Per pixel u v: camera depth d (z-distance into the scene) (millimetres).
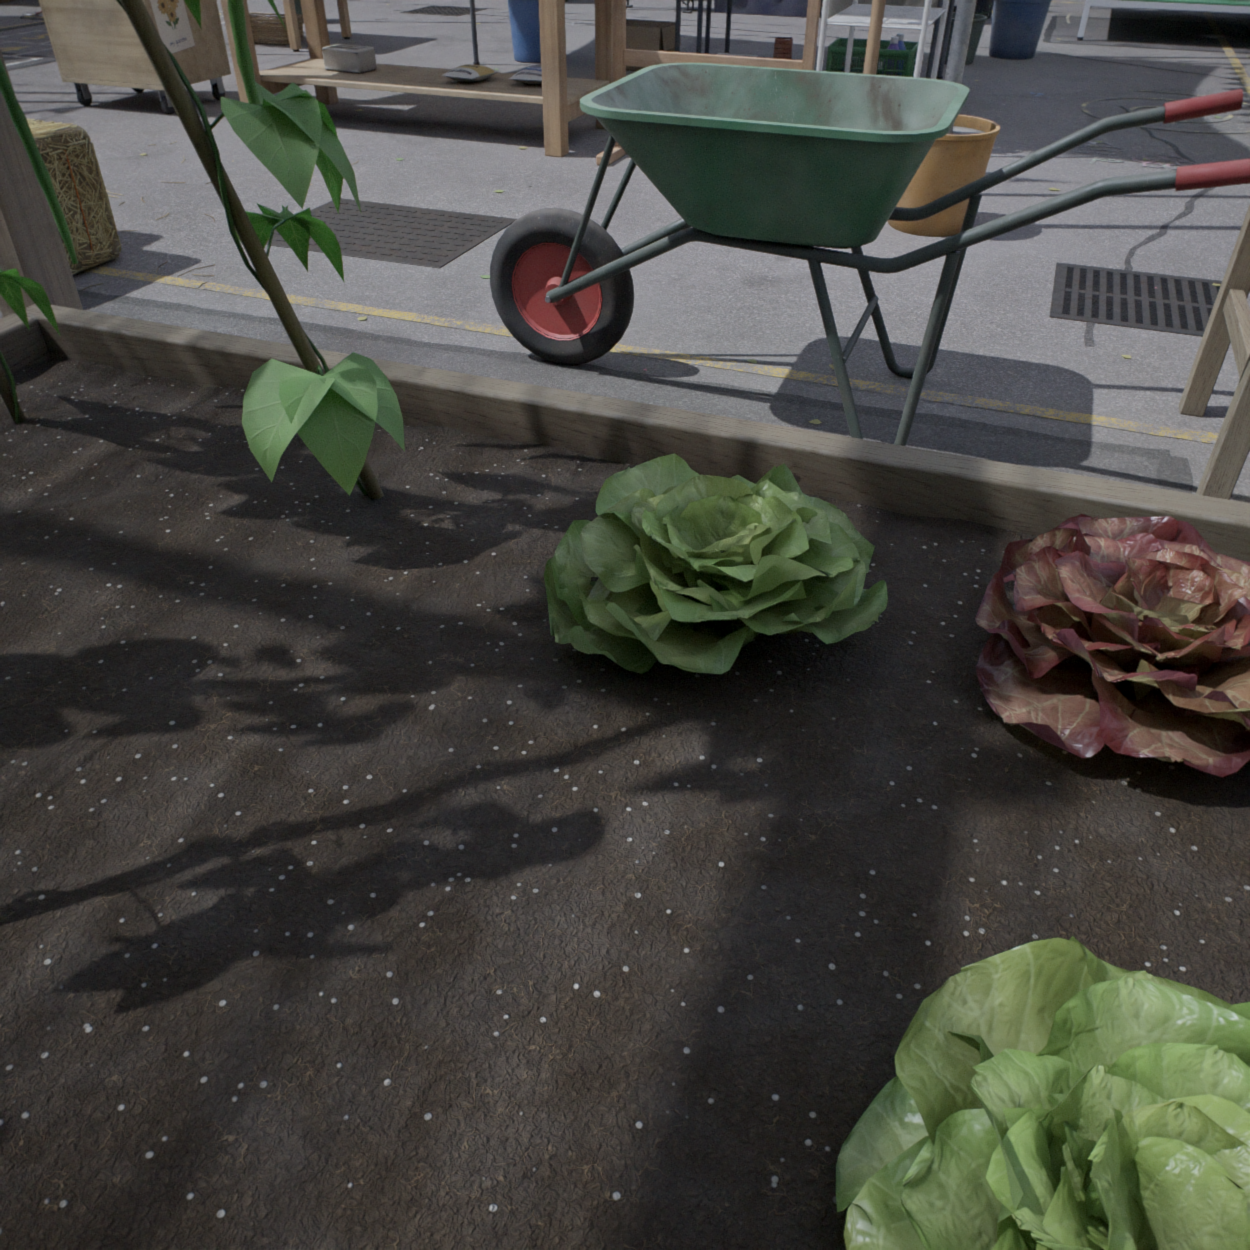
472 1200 405
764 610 662
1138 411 2129
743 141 1690
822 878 536
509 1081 448
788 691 654
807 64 3462
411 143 4004
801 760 607
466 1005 478
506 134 4138
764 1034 468
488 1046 458
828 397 2175
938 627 710
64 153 2613
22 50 5739
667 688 653
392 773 599
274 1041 460
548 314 2243
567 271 2103
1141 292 2695
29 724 629
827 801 581
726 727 624
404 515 829
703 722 628
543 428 907
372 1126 432
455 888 525
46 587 735
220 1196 409
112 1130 430
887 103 1995
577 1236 398
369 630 707
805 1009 477
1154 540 666
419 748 613
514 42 5478
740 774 599
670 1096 442
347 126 4239
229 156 3821
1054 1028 385
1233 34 6507
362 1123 433
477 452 906
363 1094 444
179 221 3160
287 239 760
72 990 482
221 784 585
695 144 1724
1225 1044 384
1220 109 1835
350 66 4187
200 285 2694
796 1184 411
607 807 571
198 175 3599
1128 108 4626
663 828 560
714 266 2850
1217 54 5867
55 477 872
